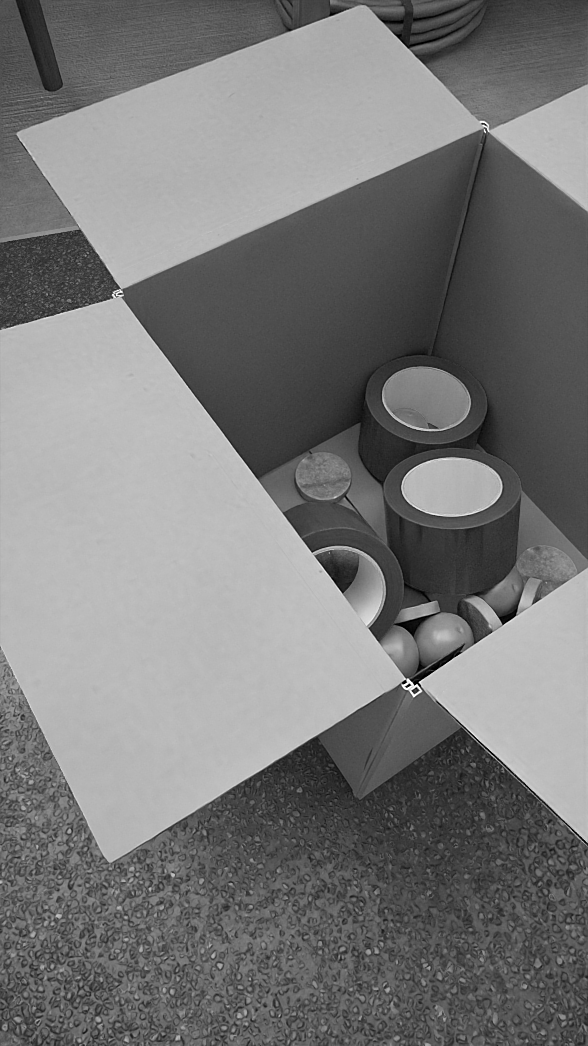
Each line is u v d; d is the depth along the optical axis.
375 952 0.557
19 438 0.395
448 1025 0.535
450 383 0.719
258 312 0.560
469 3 1.059
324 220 0.525
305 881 0.580
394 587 0.594
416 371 0.721
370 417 0.690
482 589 0.627
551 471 0.684
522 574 0.684
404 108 0.547
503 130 0.547
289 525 0.391
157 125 0.524
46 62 1.033
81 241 0.921
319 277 0.569
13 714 0.642
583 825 0.277
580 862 0.586
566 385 0.611
